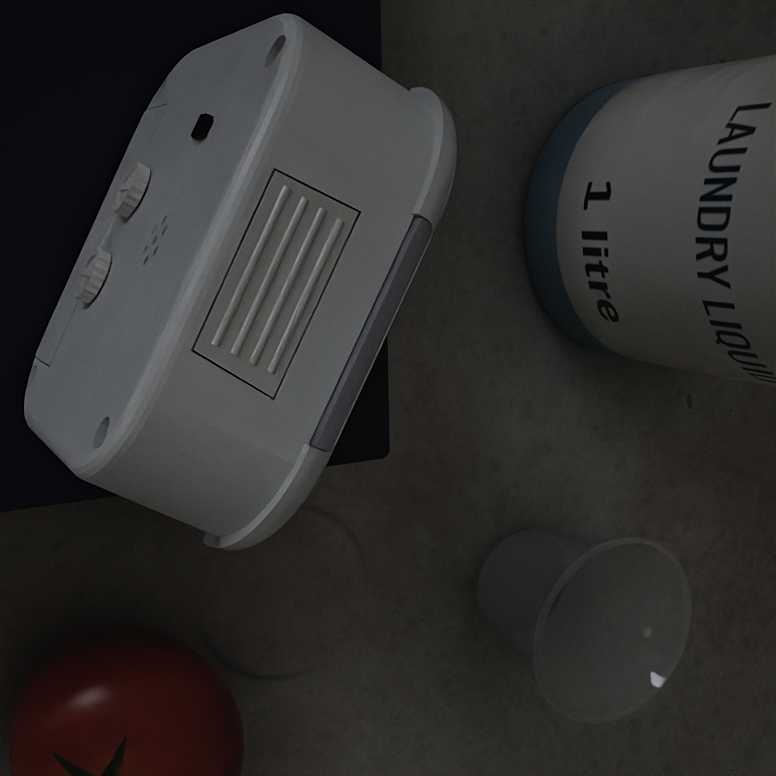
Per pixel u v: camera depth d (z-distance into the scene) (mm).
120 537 319
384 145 163
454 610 381
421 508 364
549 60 342
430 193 165
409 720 384
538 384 372
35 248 221
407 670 378
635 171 300
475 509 374
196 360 158
